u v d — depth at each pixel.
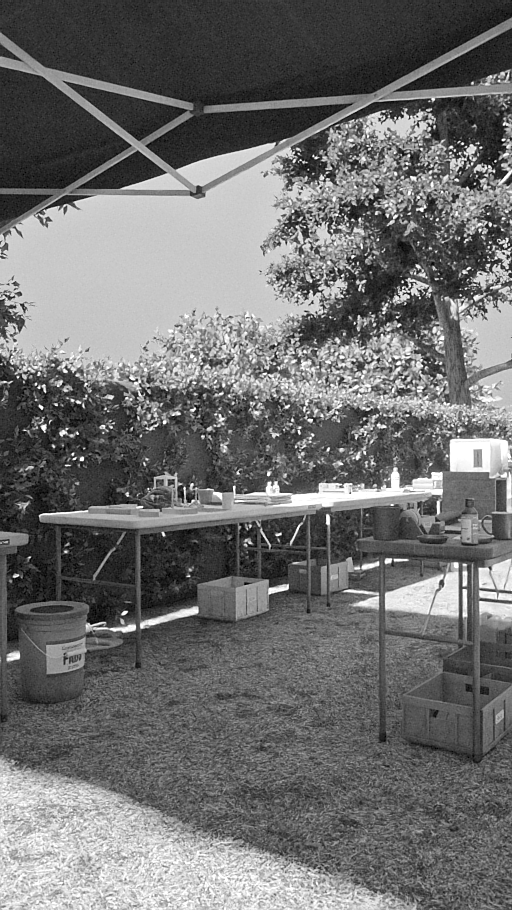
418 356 37.482
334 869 1.942
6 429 4.303
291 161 15.841
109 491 4.947
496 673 2.998
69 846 2.062
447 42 2.350
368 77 2.509
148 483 5.244
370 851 2.031
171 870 1.940
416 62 2.410
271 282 16.427
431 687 3.003
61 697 3.279
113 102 2.893
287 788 2.419
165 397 5.386
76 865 1.947
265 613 5.147
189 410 5.393
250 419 6.066
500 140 15.038
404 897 1.817
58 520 4.022
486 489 3.619
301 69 2.571
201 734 2.861
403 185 11.509
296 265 15.949
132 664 3.881
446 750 2.726
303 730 2.935
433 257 13.751
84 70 2.762
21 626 3.267
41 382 4.450
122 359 5.226
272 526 6.333
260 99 2.749
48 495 4.434
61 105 2.936
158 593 5.153
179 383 5.409
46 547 4.531
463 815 2.232
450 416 9.514
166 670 3.773
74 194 3.260
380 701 2.811
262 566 6.292
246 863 1.969
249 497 4.937
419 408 8.891
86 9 2.549
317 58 2.490
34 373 4.355
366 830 2.142
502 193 13.116
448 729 2.708
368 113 2.493
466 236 12.434
